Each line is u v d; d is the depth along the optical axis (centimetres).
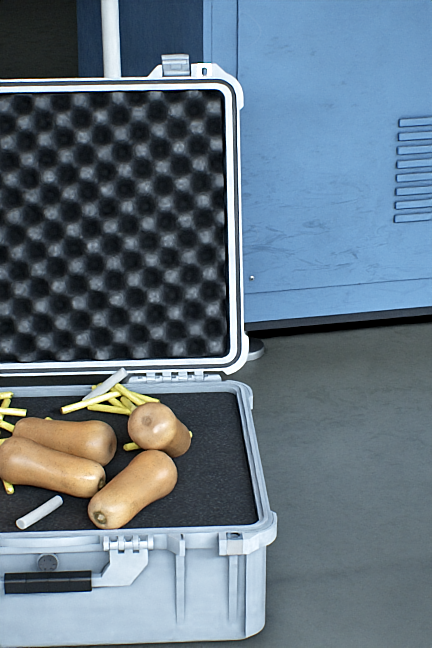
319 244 263.2
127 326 230.7
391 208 263.5
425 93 257.2
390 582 213.6
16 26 482.5
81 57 368.0
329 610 207.8
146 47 291.5
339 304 268.4
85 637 199.6
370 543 222.3
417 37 253.4
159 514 198.6
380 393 263.5
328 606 208.6
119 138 228.2
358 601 209.6
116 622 199.0
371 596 210.6
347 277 266.5
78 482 199.1
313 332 285.0
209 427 219.1
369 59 253.1
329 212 261.5
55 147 229.1
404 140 259.0
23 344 231.8
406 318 290.4
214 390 228.8
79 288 231.7
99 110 228.2
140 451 213.0
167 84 228.6
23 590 193.0
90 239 229.3
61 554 194.6
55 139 229.5
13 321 229.8
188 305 232.0
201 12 246.3
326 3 248.2
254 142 254.3
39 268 228.3
